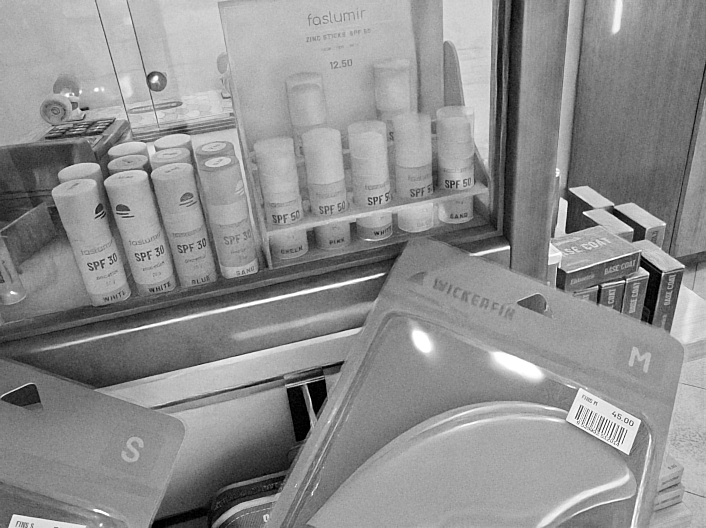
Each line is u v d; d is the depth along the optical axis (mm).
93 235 397
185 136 458
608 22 1888
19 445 357
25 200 540
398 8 456
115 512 351
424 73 485
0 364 375
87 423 369
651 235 653
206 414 459
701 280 1867
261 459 494
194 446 470
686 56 1619
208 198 408
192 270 424
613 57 1899
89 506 349
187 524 507
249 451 487
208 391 450
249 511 425
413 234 463
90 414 372
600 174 2085
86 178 410
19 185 533
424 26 467
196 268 424
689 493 1246
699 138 1648
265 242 428
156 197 406
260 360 449
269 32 441
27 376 375
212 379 446
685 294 680
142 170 419
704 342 618
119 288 421
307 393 471
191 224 409
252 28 437
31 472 351
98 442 366
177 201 398
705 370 1540
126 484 359
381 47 467
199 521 509
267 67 452
